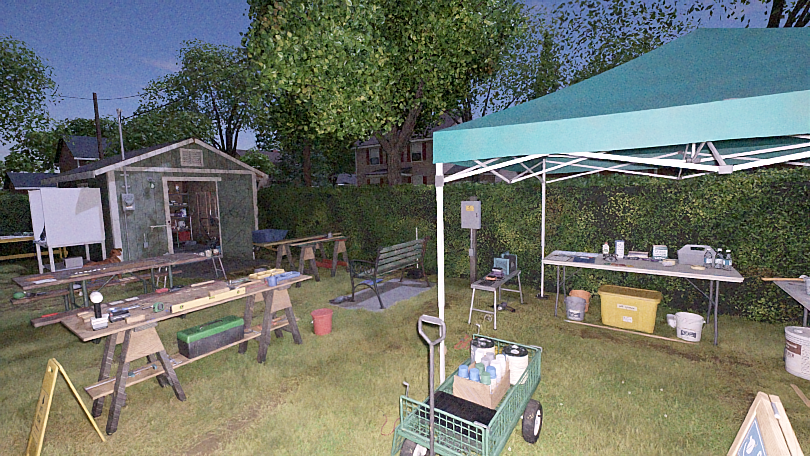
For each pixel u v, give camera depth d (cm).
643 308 383.0
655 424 235.7
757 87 167.5
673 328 389.6
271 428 240.9
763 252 394.8
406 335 390.7
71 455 222.8
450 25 570.6
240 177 926.4
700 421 234.5
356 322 422.1
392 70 613.9
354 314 456.0
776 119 148.6
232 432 240.5
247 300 363.3
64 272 418.2
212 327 307.8
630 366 306.1
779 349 333.6
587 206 497.7
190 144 818.7
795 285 299.8
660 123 171.2
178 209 1193.9
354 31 544.7
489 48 696.1
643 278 467.0
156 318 253.1
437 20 563.4
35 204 736.1
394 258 519.5
